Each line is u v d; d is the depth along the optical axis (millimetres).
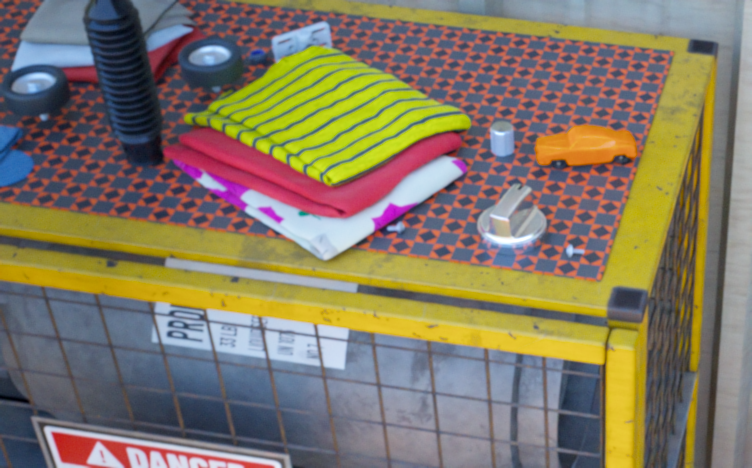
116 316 1513
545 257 1296
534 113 1464
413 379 1475
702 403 1979
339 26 1582
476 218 1336
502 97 1485
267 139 1380
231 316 1496
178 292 1289
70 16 1540
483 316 1261
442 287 1269
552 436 1509
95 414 1572
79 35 1505
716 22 1605
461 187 1371
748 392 1945
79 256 1312
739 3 1571
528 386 1491
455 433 1360
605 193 1367
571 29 1589
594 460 1737
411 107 1408
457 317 1260
